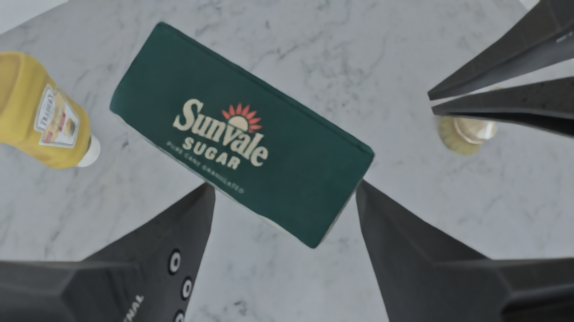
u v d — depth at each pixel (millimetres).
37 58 369
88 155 319
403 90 410
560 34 100
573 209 382
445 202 364
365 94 401
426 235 83
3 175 317
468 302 58
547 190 386
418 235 83
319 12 438
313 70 404
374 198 106
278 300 310
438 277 68
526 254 353
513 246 355
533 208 375
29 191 316
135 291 69
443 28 458
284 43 413
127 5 410
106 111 356
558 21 98
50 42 379
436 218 356
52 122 249
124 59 381
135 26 399
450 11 473
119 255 74
